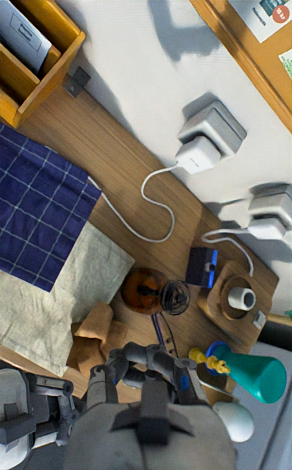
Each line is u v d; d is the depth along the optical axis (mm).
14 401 304
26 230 463
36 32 375
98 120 536
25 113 434
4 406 296
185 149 416
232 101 397
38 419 1268
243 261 691
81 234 510
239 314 634
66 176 501
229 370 531
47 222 479
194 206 630
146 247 571
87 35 427
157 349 264
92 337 458
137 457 140
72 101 514
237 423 528
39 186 476
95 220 525
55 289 485
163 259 588
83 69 490
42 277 471
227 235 671
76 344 470
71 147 510
